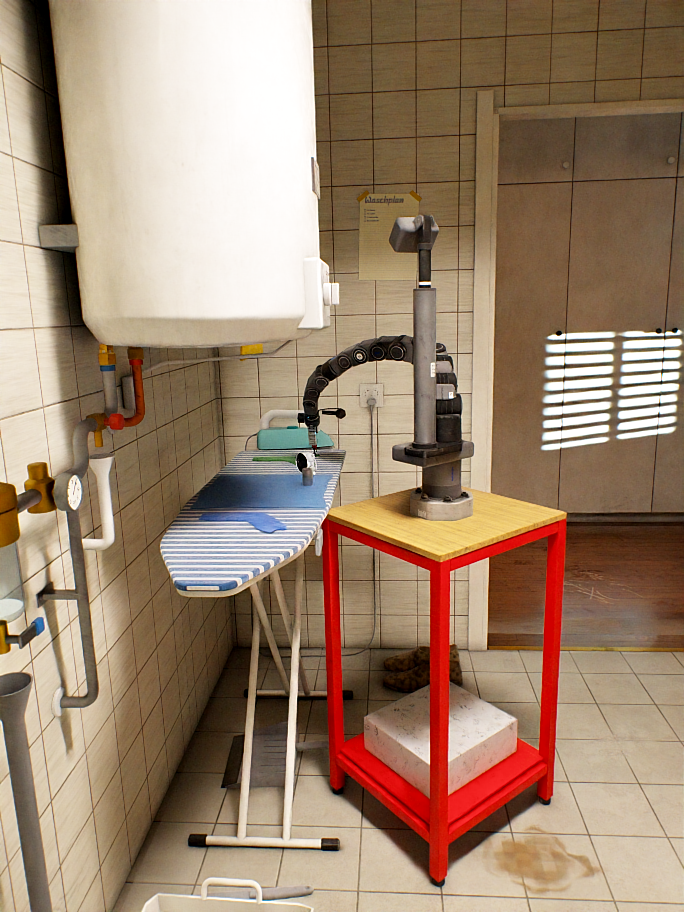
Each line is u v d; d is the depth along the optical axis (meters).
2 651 0.992
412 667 2.542
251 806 1.873
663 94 2.217
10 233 1.166
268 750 2.105
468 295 2.401
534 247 3.846
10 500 0.945
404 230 1.468
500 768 1.778
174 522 1.556
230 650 2.722
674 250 3.796
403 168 2.324
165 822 1.822
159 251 1.163
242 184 1.169
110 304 1.218
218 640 2.535
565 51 2.210
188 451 2.183
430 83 2.260
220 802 1.891
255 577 1.268
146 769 1.781
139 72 1.103
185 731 2.120
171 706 1.989
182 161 1.132
